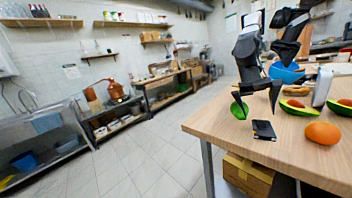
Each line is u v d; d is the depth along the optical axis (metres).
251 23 0.387
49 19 1.485
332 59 0.794
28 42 1.514
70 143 1.642
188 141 1.543
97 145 1.793
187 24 3.821
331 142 0.219
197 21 4.188
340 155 0.207
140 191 1.027
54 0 1.633
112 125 2.046
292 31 0.400
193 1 3.297
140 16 2.447
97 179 1.253
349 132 0.246
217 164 1.115
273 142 0.281
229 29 4.120
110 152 1.681
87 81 2.087
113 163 1.449
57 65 1.767
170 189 0.987
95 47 2.108
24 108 1.564
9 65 1.299
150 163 1.324
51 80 1.738
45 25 1.583
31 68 1.568
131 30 2.541
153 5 2.840
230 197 0.659
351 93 0.385
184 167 1.173
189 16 3.825
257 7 3.301
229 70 4.735
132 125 2.398
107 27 2.200
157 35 2.790
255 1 3.277
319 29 2.594
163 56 3.128
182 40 3.555
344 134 0.245
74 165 1.559
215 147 1.331
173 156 1.350
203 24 4.482
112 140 1.997
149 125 2.233
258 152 0.267
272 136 0.283
